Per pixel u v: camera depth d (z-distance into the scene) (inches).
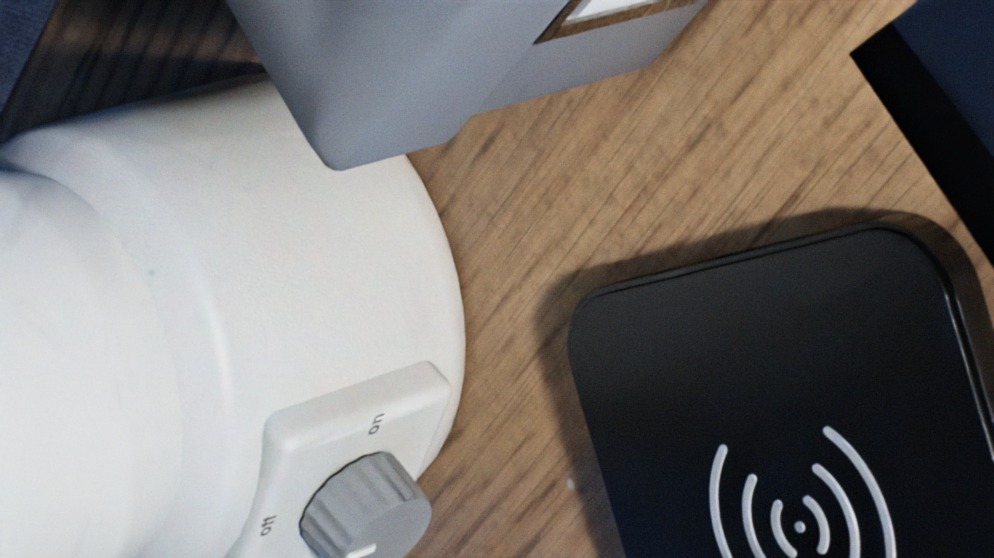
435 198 20.90
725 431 18.80
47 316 18.81
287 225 20.00
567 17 17.09
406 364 20.51
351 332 20.13
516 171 20.17
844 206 17.96
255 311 19.62
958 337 17.14
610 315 19.36
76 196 19.82
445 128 17.49
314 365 19.93
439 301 20.65
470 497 21.42
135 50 23.26
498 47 16.73
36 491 18.67
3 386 18.47
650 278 19.04
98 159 19.90
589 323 19.53
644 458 19.44
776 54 18.08
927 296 17.23
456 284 20.82
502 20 16.37
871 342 17.66
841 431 18.02
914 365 17.44
